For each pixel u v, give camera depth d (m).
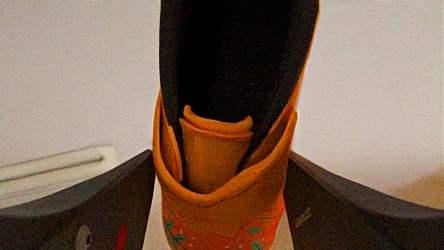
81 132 0.327
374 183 0.303
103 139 0.324
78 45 0.356
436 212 0.064
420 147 0.311
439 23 0.349
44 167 0.292
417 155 0.309
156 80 0.341
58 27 0.363
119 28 0.360
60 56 0.352
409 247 0.054
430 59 0.337
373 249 0.064
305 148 0.315
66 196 0.081
